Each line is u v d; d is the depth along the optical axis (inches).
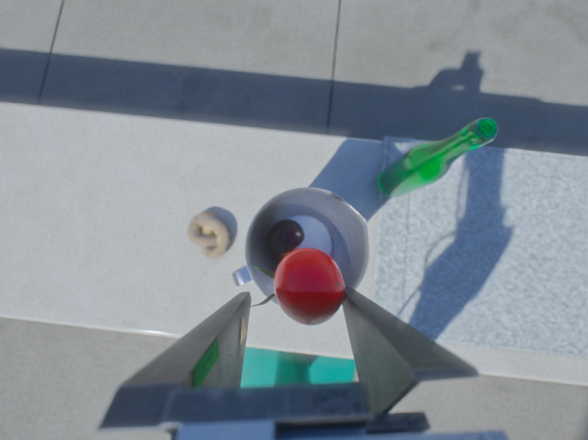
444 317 15.67
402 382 2.68
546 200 16.50
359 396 2.16
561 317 15.63
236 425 2.03
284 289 5.09
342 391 2.19
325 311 4.95
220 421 2.06
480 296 15.80
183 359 2.92
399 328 3.47
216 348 3.49
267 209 11.04
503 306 15.73
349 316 5.30
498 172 16.74
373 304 4.61
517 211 16.42
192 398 2.20
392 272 16.00
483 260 16.06
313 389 2.22
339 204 10.96
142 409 2.29
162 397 2.36
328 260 5.41
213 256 15.66
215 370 3.44
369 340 3.87
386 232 16.30
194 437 1.98
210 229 16.06
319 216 15.69
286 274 5.17
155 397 2.37
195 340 3.44
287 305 5.07
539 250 16.12
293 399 2.16
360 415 2.05
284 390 2.22
